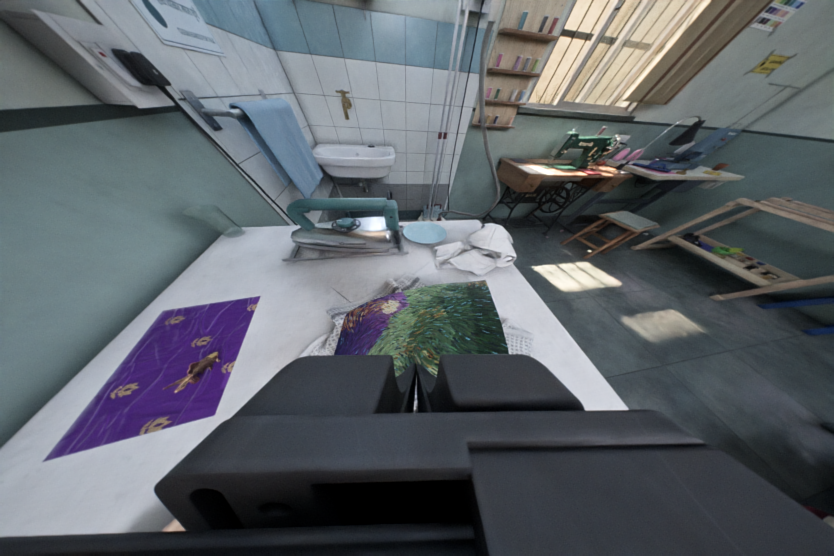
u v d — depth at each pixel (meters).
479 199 1.717
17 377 0.180
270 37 0.717
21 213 0.193
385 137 1.107
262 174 0.571
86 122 0.244
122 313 0.253
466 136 1.173
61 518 0.140
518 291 0.339
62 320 0.208
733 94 1.168
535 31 0.800
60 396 0.191
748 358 1.009
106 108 0.263
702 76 1.052
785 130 1.266
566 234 1.853
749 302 1.324
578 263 1.522
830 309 1.201
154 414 0.186
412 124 1.063
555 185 1.689
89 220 0.236
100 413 0.184
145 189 0.294
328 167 0.952
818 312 1.237
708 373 0.935
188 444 0.173
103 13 0.268
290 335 0.253
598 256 1.614
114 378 0.205
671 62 0.912
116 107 0.273
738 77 1.083
